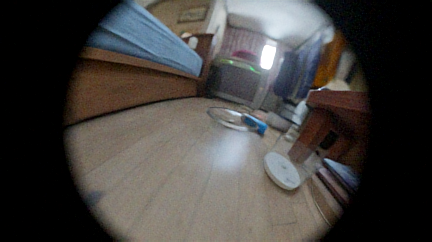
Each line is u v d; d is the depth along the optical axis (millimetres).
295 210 77
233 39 1426
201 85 1008
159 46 268
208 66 952
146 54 232
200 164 172
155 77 360
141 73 263
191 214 73
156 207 64
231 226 65
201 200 98
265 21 822
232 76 1282
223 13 824
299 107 1091
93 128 96
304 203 86
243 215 82
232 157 220
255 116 797
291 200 100
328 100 111
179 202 84
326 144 517
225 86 1382
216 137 296
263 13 660
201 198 102
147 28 156
